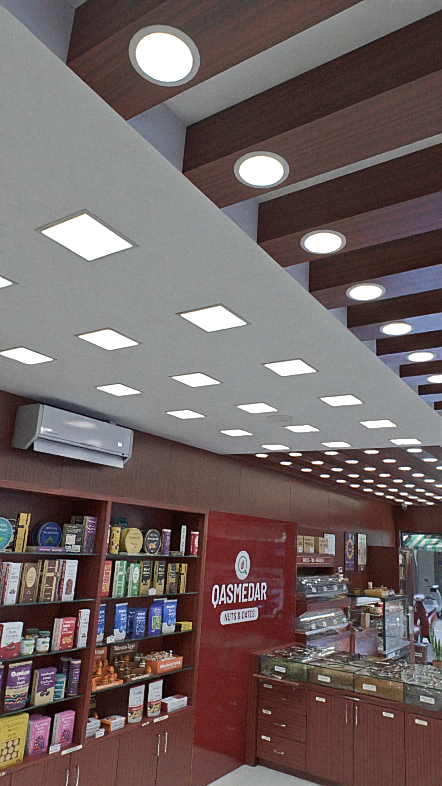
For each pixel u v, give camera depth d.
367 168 1.496
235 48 1.002
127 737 3.764
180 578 4.437
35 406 3.585
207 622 4.638
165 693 4.532
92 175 1.384
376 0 1.042
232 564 5.034
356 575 8.556
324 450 5.085
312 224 1.553
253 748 4.903
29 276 1.959
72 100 1.147
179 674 4.503
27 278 1.975
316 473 6.704
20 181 1.426
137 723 3.889
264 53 1.169
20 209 1.551
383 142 1.210
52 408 3.641
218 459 5.654
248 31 0.967
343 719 4.568
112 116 1.184
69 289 2.043
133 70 1.064
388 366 2.684
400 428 3.987
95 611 3.629
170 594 4.292
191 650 4.496
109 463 4.086
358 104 1.111
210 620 4.675
